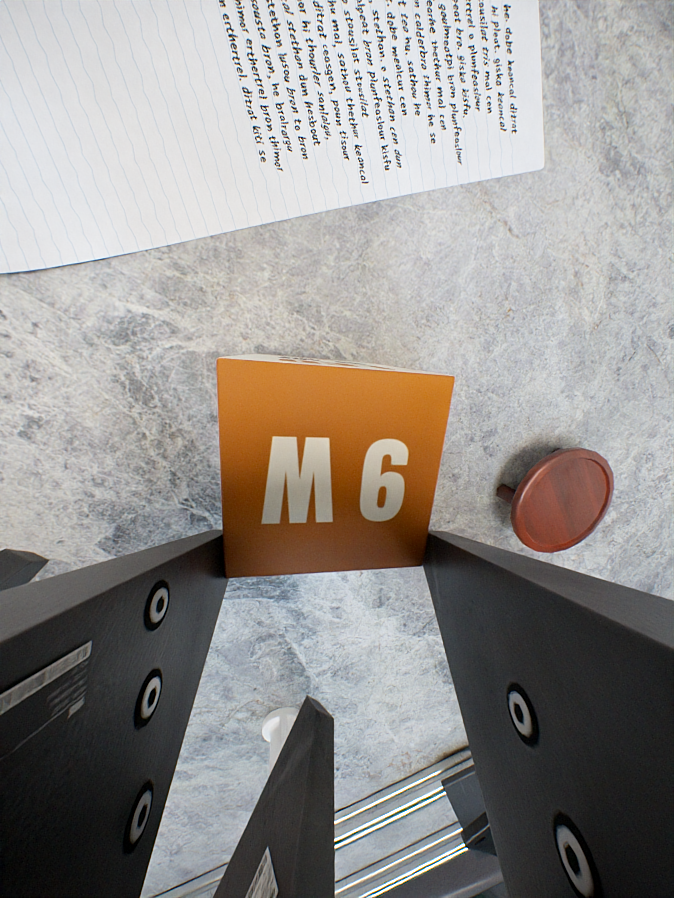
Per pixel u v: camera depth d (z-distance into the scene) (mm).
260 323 171
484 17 149
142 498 187
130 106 135
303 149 151
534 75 161
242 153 147
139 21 127
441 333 193
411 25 145
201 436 183
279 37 137
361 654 260
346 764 300
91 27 125
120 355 163
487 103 161
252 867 73
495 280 190
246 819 296
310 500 88
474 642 67
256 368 75
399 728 299
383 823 309
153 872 293
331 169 156
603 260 199
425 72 152
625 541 283
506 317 198
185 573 66
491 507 241
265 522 87
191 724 246
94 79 130
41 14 121
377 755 305
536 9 152
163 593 56
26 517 177
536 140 170
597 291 205
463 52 152
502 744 55
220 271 160
